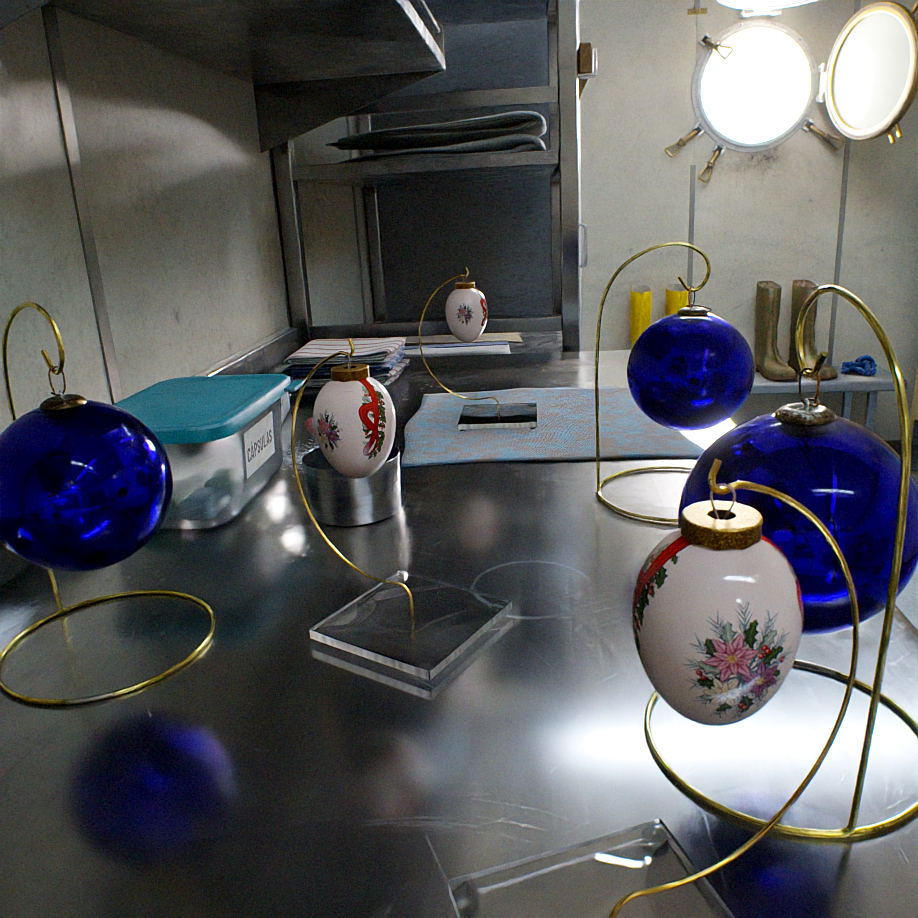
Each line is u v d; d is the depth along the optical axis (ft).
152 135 2.852
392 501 2.105
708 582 0.663
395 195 6.555
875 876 0.923
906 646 1.388
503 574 1.757
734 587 0.657
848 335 10.517
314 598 1.694
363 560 1.865
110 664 1.475
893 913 0.872
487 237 6.600
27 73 2.124
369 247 6.523
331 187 5.418
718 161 9.960
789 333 10.582
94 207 2.466
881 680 0.898
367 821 1.063
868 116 8.784
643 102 9.816
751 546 0.680
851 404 10.816
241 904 0.939
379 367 3.660
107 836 1.054
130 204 2.692
